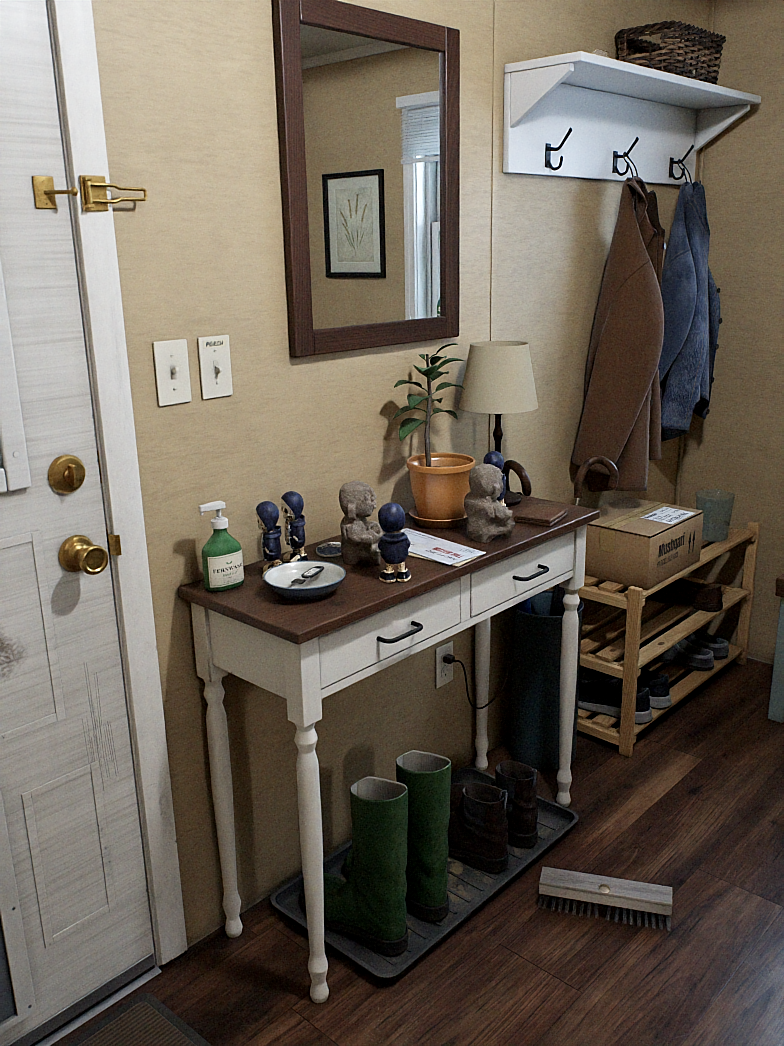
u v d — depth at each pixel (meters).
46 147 1.425
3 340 1.417
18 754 1.578
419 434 2.198
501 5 2.135
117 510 1.618
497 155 2.217
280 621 1.577
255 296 1.769
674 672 3.004
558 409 2.624
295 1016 1.771
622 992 1.811
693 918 2.005
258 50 1.674
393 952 1.902
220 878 1.983
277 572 1.741
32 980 1.681
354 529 1.807
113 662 1.685
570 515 2.156
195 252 1.654
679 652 3.034
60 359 1.504
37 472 1.510
